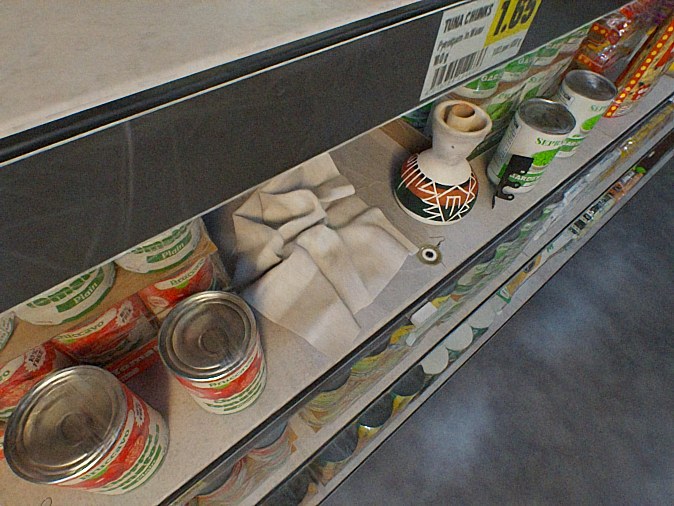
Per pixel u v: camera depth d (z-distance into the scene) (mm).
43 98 80
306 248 466
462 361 1147
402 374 746
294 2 115
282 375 389
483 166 595
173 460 339
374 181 557
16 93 81
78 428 253
